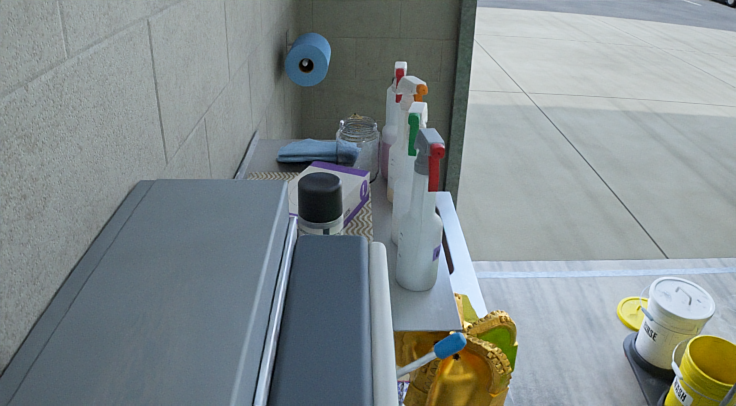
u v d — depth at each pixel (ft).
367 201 3.592
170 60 2.313
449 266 5.929
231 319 1.302
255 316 1.333
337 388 1.360
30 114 1.244
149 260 1.511
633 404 7.467
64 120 1.421
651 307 7.529
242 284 1.428
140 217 1.725
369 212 3.464
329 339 1.524
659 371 7.502
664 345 7.366
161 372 1.134
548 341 8.775
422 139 2.406
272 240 1.635
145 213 1.748
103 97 1.668
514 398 7.691
